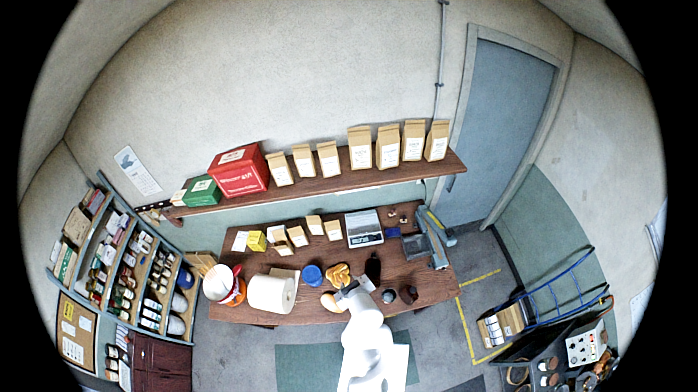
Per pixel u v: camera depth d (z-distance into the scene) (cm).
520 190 145.8
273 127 86.9
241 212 129.7
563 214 90.7
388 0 49.4
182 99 66.2
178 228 138.2
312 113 84.4
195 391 93.8
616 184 33.8
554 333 72.3
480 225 198.3
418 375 113.0
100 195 75.9
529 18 40.3
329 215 138.8
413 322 149.9
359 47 64.2
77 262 38.3
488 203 164.4
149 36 37.7
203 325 155.4
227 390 104.7
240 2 43.2
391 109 86.3
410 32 59.4
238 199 80.6
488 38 55.7
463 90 77.6
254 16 49.1
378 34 60.3
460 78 74.0
